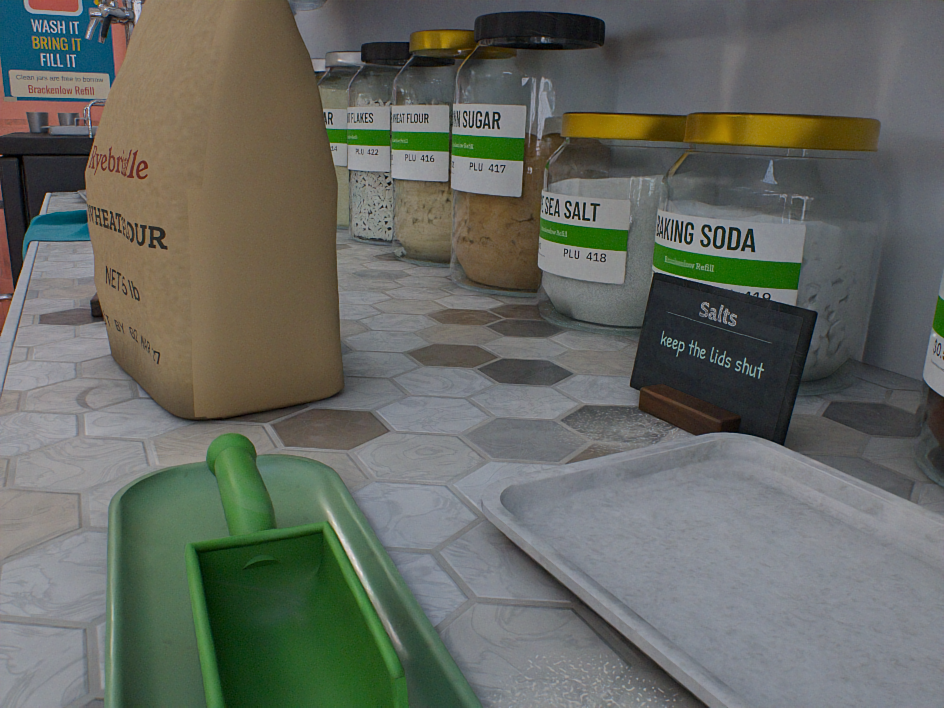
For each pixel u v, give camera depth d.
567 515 0.315
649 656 0.227
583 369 0.519
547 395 0.466
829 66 0.558
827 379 0.498
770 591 0.266
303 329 0.423
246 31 0.363
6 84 3.210
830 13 0.552
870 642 0.239
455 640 0.240
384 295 0.723
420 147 0.843
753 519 0.316
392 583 0.248
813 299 0.461
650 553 0.288
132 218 0.395
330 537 0.227
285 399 0.426
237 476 0.255
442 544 0.296
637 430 0.415
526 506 0.313
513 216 0.713
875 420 0.441
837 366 0.495
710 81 0.664
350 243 1.030
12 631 0.236
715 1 0.649
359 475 0.351
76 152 1.630
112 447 0.372
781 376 0.381
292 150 0.390
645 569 0.277
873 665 0.229
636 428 0.418
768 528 0.309
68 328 0.577
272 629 0.230
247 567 0.228
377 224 1.015
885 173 0.528
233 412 0.410
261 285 0.398
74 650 0.229
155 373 0.412
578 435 0.406
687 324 0.433
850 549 0.294
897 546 0.297
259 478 0.259
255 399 0.416
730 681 0.221
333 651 0.213
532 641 0.241
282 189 0.392
